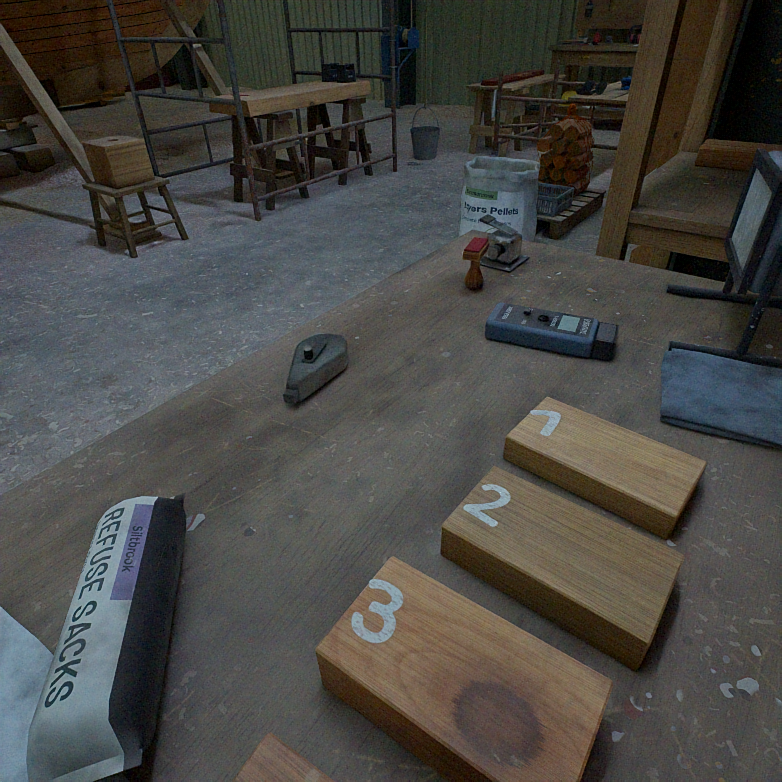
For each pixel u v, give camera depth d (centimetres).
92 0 518.2
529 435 51.3
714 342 70.2
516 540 40.3
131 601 34.1
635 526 45.9
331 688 34.8
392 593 35.9
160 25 608.9
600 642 36.6
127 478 52.1
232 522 47.3
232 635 38.7
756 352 68.0
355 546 44.8
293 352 70.6
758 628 38.2
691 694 34.6
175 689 35.7
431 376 65.3
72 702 28.7
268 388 64.0
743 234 67.4
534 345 69.3
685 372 62.1
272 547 45.0
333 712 34.3
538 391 62.2
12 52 343.5
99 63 575.8
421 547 44.6
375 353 69.9
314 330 75.4
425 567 43.0
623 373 64.8
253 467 52.9
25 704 35.0
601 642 36.5
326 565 43.4
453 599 35.5
